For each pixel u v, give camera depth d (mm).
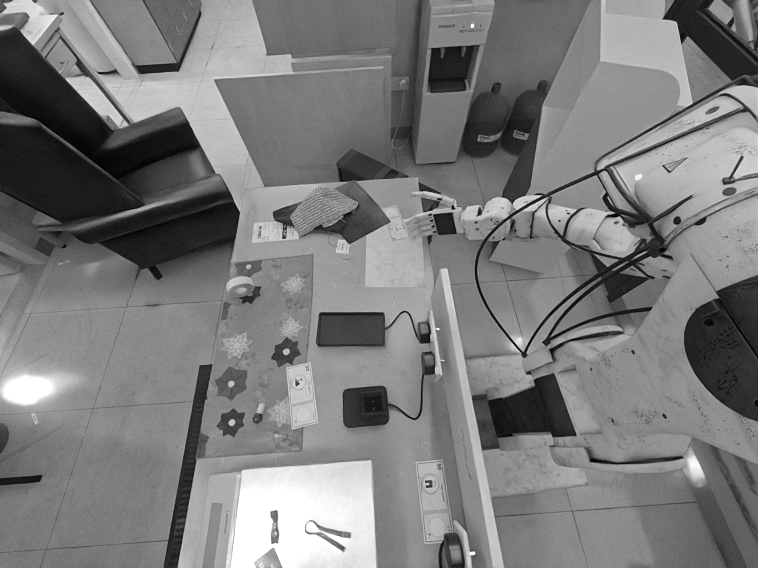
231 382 784
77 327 1859
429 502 660
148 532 1399
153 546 1375
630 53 1112
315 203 986
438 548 626
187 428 1590
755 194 248
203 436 726
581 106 1051
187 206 1540
